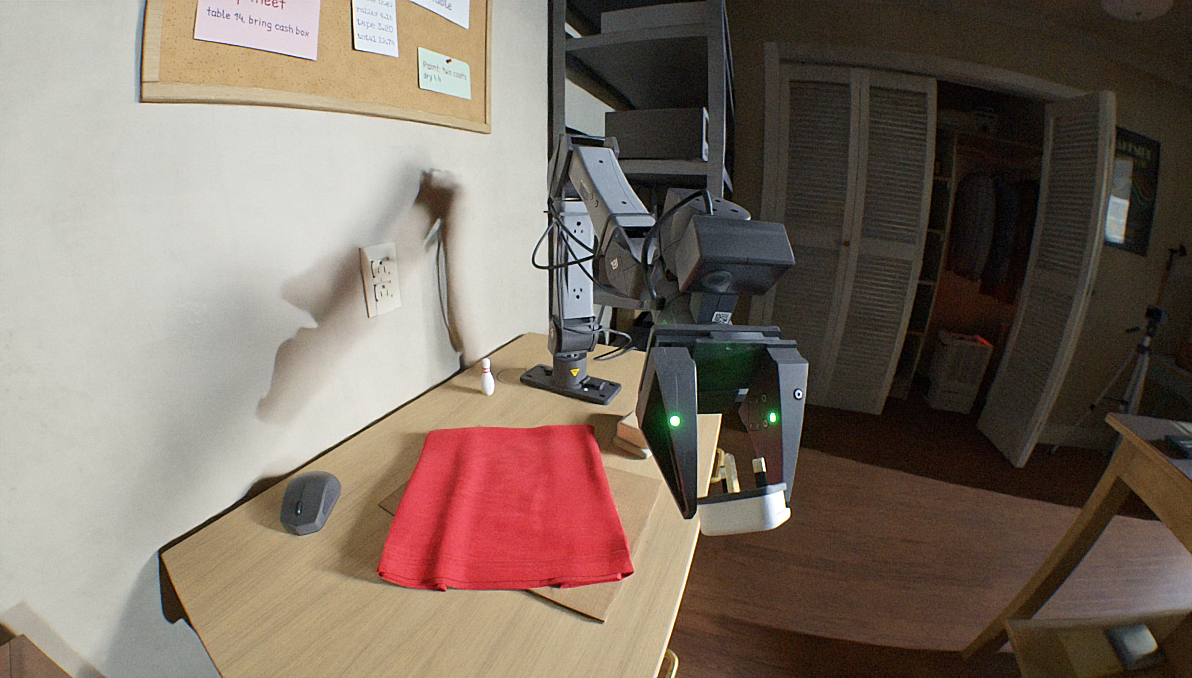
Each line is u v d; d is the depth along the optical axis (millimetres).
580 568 318
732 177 1800
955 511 1040
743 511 172
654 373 225
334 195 465
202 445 325
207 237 317
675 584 305
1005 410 1305
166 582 258
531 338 950
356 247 516
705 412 275
